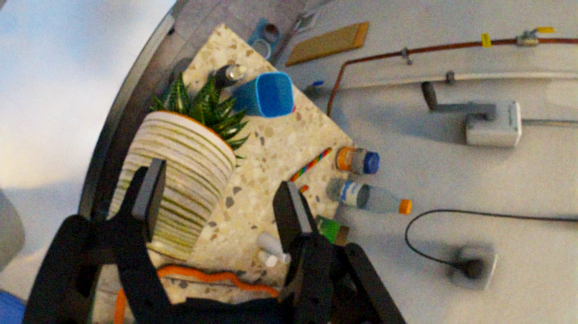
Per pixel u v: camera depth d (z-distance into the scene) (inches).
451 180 16.53
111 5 11.59
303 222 3.83
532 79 13.53
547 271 6.69
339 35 38.99
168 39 37.20
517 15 16.36
